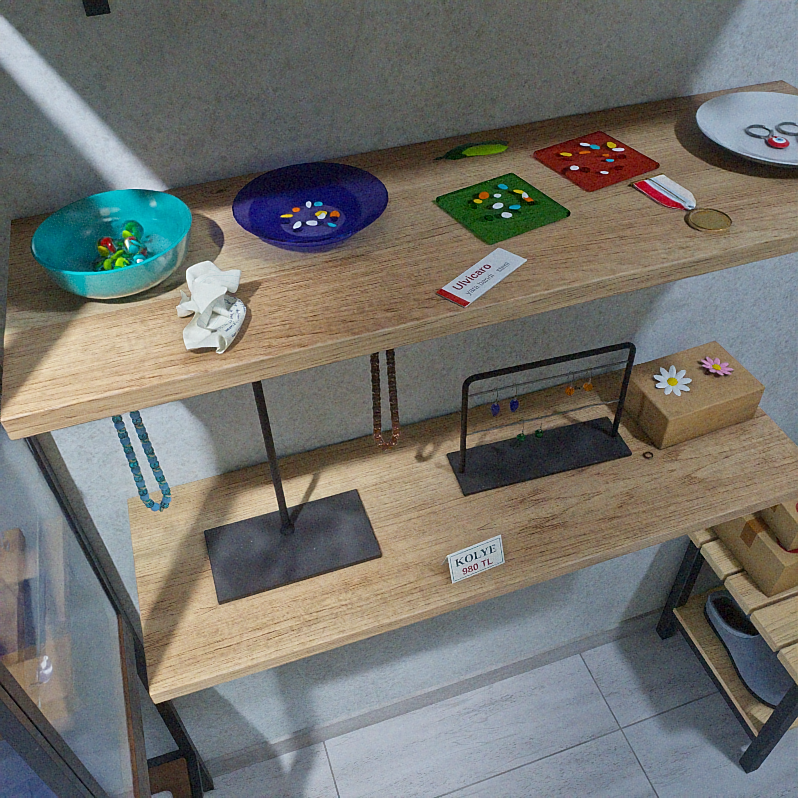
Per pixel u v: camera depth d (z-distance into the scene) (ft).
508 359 3.617
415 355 3.411
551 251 2.215
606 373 3.878
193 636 2.905
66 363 1.927
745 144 2.628
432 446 3.561
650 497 3.312
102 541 3.540
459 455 3.490
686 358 3.645
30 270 2.228
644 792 5.222
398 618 2.939
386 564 3.111
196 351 1.944
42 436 3.048
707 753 5.392
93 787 2.524
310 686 5.027
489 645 5.460
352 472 3.463
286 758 5.464
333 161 2.643
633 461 3.460
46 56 2.184
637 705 5.661
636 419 3.614
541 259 2.188
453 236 2.285
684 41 2.815
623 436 3.570
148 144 2.443
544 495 3.338
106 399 1.847
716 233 2.259
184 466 3.400
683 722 5.557
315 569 3.073
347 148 2.672
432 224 2.336
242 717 5.012
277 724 5.226
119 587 3.786
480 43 2.576
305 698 5.112
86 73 2.248
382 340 2.006
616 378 3.850
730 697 5.246
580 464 3.431
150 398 1.888
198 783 4.787
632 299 3.623
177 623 2.946
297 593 3.027
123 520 3.495
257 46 2.356
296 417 3.424
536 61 2.683
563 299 2.119
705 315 3.869
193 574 3.102
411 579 3.058
